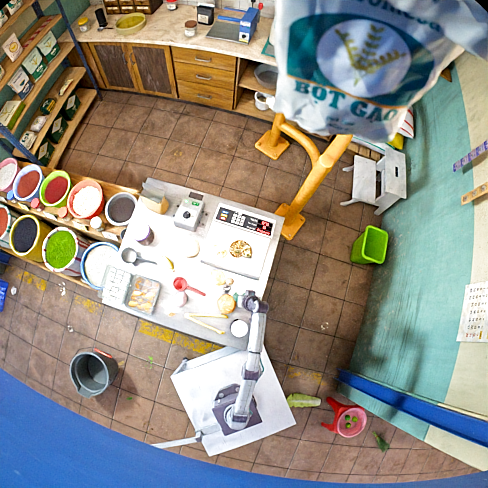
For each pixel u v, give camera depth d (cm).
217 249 148.3
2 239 175.0
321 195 256.6
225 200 161.7
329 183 259.2
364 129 27.0
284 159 260.1
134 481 24.2
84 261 176.4
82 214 172.8
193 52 188.0
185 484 28.4
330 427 206.4
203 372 161.4
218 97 237.9
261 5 151.3
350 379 209.2
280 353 231.9
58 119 218.3
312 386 228.8
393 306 195.8
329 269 245.9
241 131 262.3
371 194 233.4
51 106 198.2
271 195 253.3
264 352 165.6
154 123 258.6
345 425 198.9
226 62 192.8
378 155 259.0
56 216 179.7
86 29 176.3
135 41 180.2
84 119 255.7
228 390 156.2
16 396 31.9
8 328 216.4
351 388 203.9
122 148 252.3
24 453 17.5
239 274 155.5
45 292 225.7
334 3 13.9
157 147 254.4
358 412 200.3
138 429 212.7
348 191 259.4
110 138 253.4
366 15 14.1
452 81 158.0
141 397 218.0
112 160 249.7
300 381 228.9
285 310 237.9
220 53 184.4
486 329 99.5
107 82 240.6
